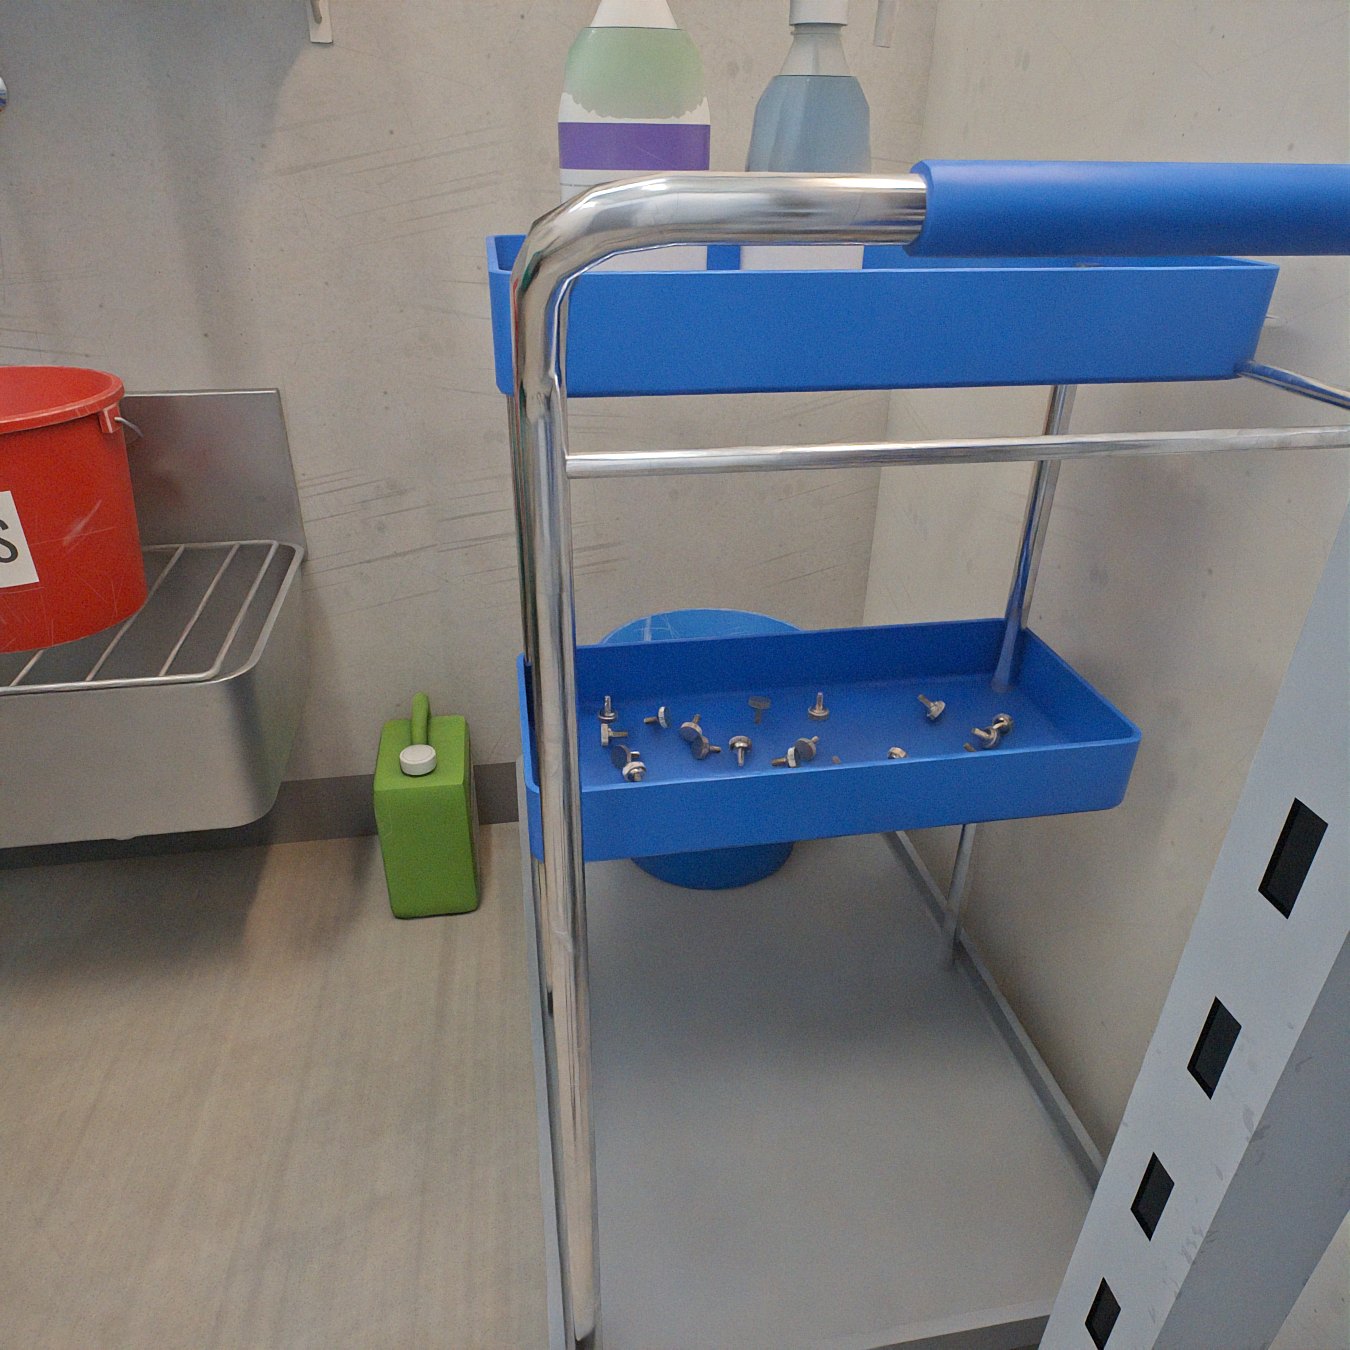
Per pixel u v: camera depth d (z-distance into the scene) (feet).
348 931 4.579
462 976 4.345
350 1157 3.573
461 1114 3.735
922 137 3.995
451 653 4.770
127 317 3.831
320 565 4.445
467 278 3.972
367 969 4.374
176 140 3.582
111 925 4.593
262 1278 3.193
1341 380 2.098
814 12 1.853
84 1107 3.741
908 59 3.862
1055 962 3.428
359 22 3.505
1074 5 2.929
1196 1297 0.723
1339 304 2.089
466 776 4.418
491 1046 4.015
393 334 4.027
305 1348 3.012
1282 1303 0.752
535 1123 3.706
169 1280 3.184
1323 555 2.177
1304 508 2.219
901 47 3.838
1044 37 3.094
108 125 3.525
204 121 3.568
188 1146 3.603
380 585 4.540
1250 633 2.409
